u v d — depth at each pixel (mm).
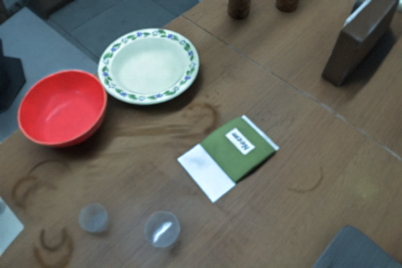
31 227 478
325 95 606
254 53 669
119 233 474
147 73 631
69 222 483
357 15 546
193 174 521
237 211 489
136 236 472
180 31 709
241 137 531
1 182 519
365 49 592
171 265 449
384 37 696
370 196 497
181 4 2106
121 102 605
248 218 483
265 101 601
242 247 460
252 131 549
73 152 549
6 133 631
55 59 739
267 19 726
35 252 457
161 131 569
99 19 2043
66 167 534
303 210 488
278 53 668
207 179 516
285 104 597
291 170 524
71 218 487
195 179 516
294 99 603
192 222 481
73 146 556
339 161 532
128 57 640
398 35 702
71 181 520
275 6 746
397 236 459
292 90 614
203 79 632
